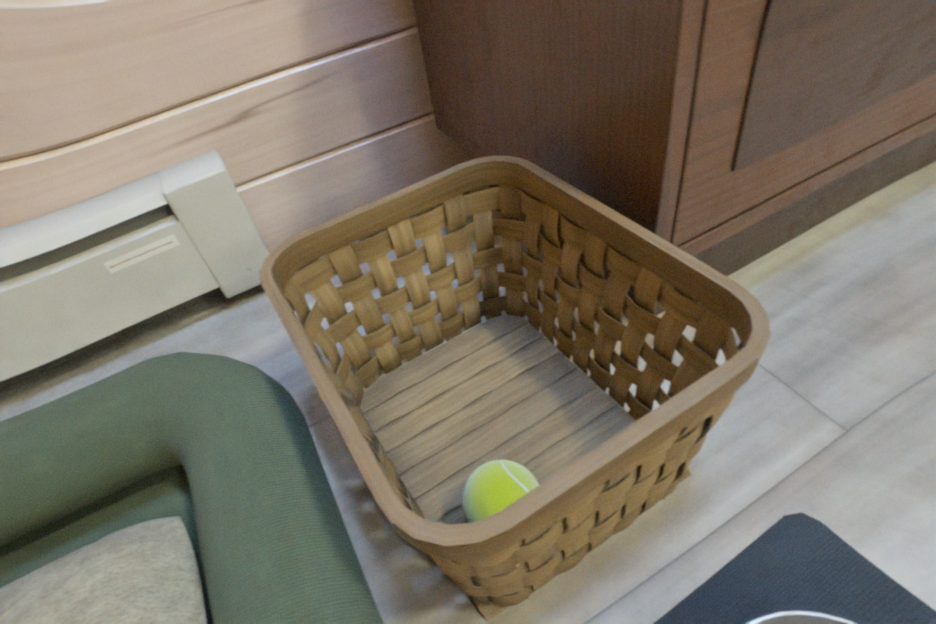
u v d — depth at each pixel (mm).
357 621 326
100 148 598
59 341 637
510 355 599
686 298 392
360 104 719
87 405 448
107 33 544
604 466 284
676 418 299
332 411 329
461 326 631
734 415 509
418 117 776
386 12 665
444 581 440
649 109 391
